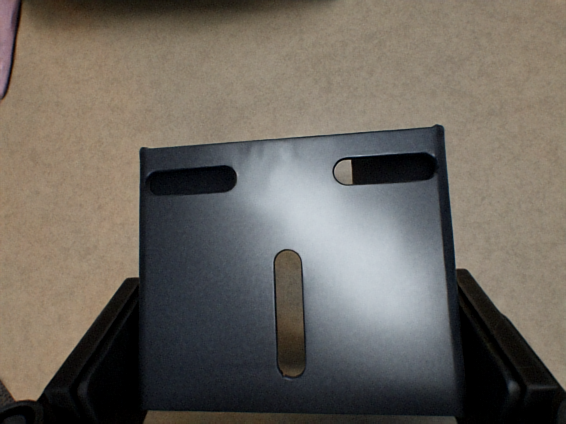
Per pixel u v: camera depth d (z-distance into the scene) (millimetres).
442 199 83
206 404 85
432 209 83
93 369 74
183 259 90
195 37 155
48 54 164
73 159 157
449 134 137
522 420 65
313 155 88
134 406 89
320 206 87
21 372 149
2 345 152
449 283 81
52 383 69
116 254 149
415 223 83
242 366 85
